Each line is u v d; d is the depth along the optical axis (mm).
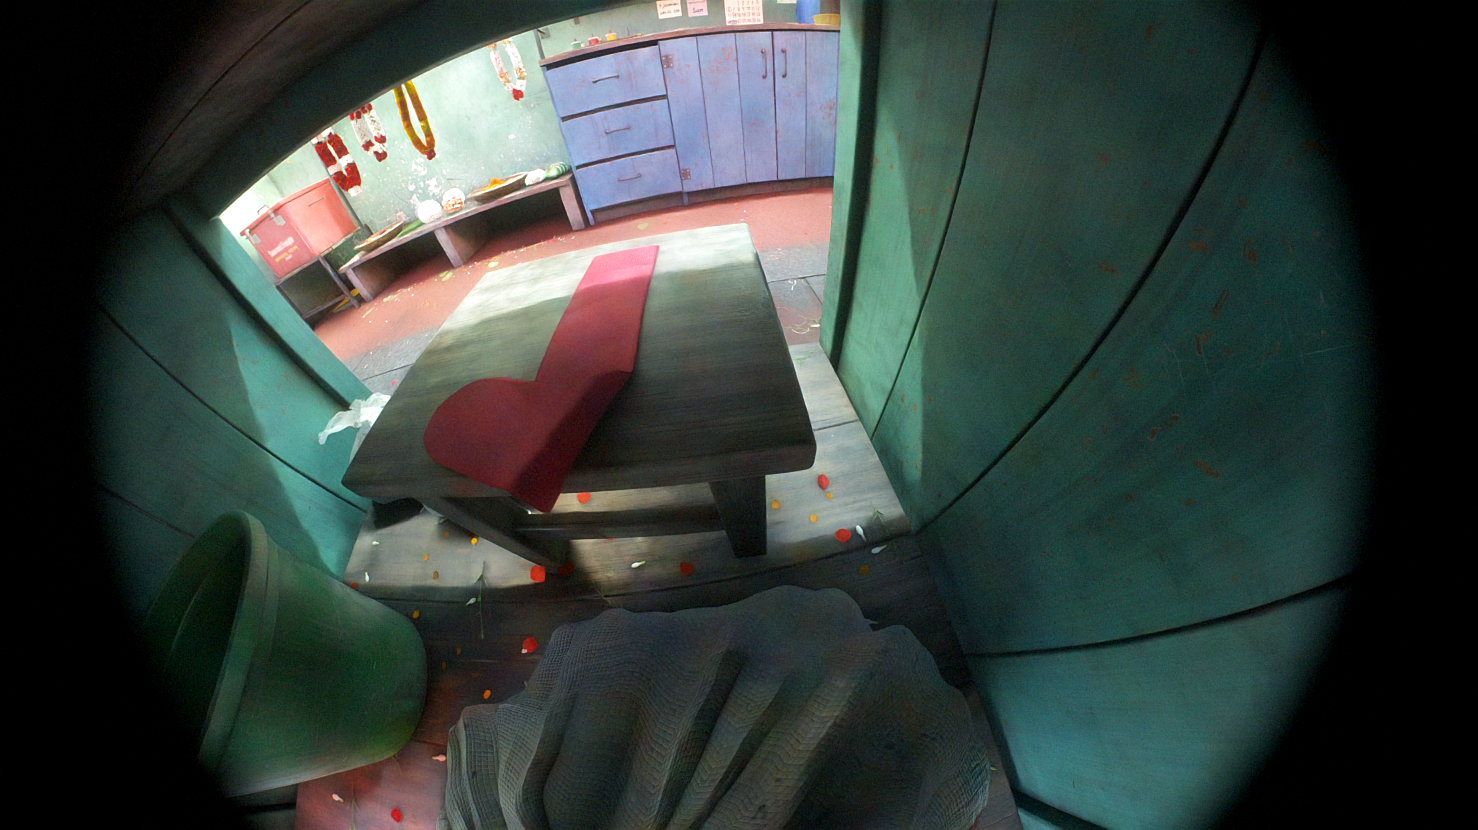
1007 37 122
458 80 1155
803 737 102
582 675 147
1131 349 117
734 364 200
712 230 345
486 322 270
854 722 112
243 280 233
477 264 1469
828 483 411
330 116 181
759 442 161
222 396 210
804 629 192
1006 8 112
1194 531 84
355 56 156
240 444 229
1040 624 184
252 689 79
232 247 211
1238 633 53
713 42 1044
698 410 178
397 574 346
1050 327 168
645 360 210
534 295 291
